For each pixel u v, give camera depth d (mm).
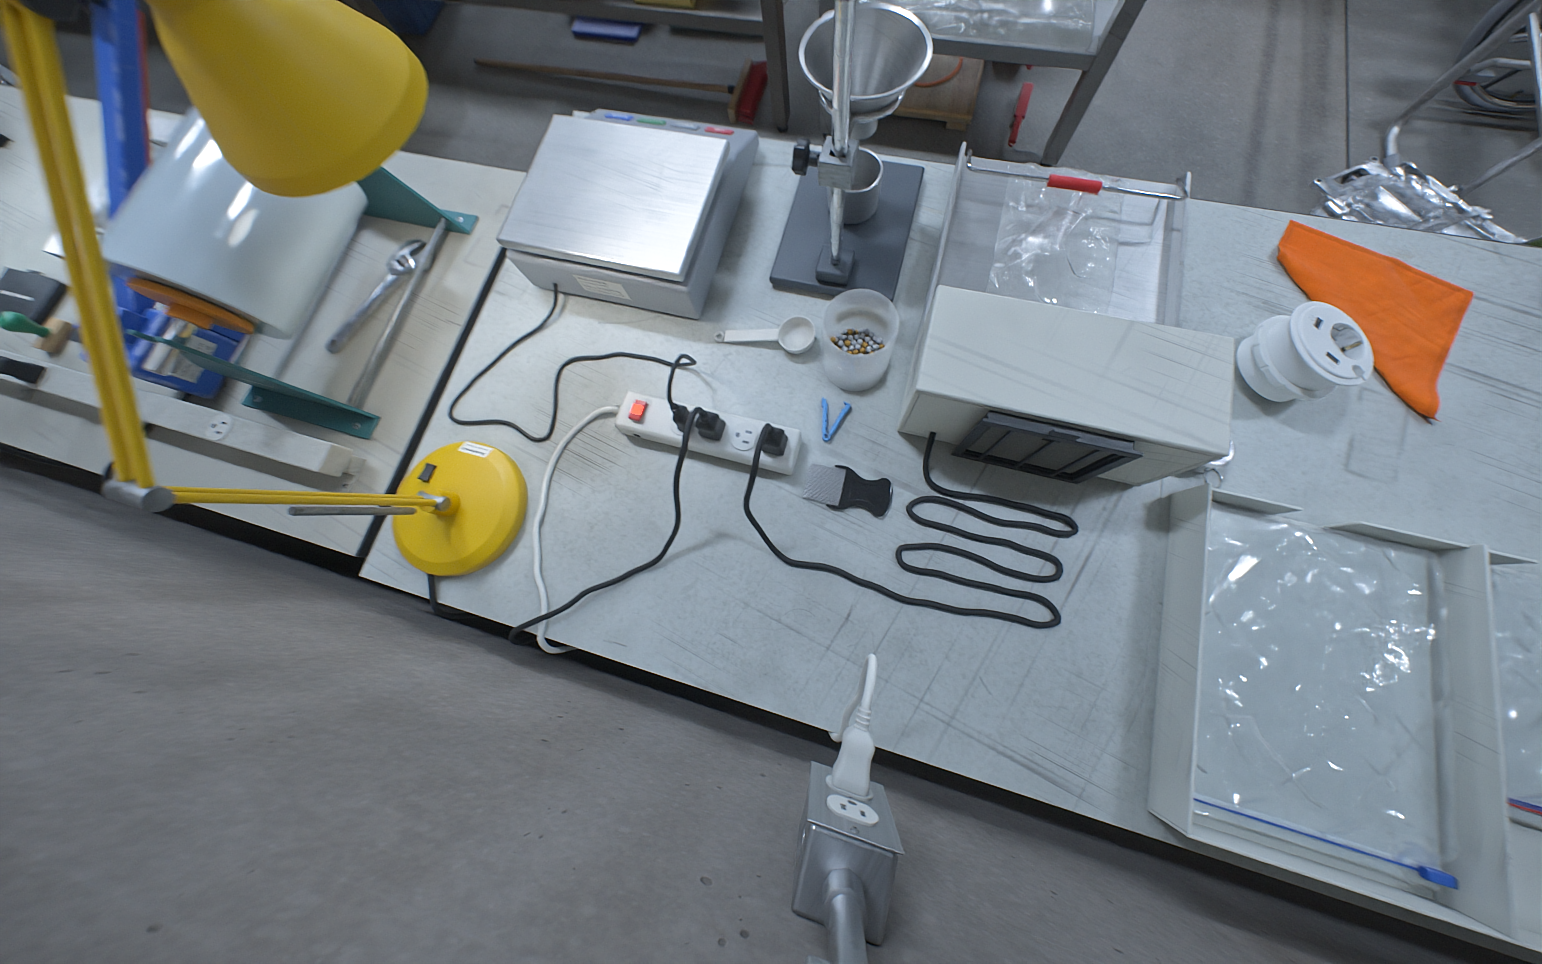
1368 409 570
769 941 259
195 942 178
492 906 231
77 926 172
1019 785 503
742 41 2043
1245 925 444
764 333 650
